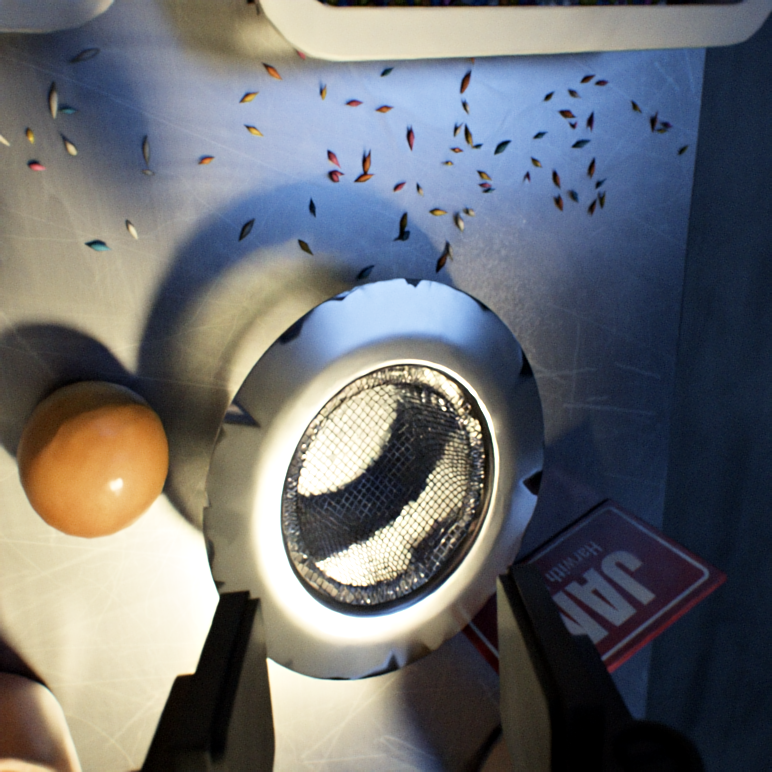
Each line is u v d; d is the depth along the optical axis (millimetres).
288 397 189
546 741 100
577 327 273
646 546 275
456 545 231
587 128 252
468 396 216
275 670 253
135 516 188
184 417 215
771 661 2079
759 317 1679
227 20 193
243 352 218
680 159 274
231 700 103
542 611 116
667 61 260
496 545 234
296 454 198
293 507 203
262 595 201
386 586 224
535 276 259
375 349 196
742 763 2150
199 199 201
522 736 118
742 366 1697
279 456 192
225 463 187
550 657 105
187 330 209
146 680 232
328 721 269
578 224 261
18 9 138
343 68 210
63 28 143
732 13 214
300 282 221
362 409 240
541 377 272
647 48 205
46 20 140
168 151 195
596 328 278
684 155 275
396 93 219
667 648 1848
